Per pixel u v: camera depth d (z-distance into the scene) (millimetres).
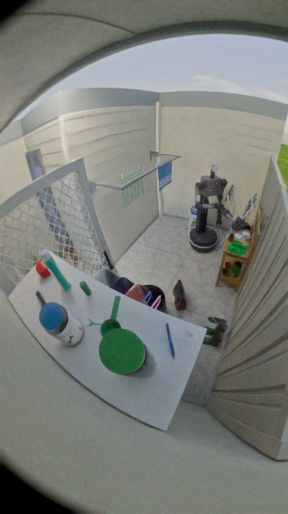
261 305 999
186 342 481
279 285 785
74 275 614
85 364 368
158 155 2828
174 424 382
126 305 555
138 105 1983
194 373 1655
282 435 194
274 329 639
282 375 393
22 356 179
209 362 1772
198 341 486
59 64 129
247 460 153
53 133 1150
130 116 1960
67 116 1078
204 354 1849
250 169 2757
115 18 61
